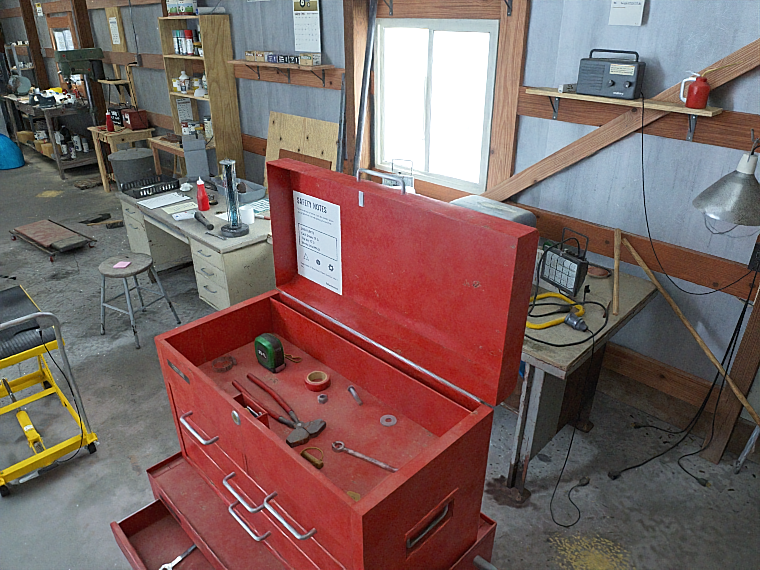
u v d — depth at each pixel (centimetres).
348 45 320.1
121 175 527.3
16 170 724.3
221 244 297.0
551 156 262.4
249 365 123.8
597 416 273.4
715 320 238.8
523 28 254.3
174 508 117.8
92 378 302.1
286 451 85.2
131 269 320.0
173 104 484.8
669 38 214.8
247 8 406.1
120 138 562.7
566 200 272.8
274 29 391.5
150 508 126.1
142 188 392.5
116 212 559.2
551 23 247.7
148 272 403.0
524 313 90.3
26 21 766.5
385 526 79.9
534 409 206.8
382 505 77.2
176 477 125.8
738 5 193.9
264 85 422.8
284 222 130.7
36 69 784.2
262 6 392.6
